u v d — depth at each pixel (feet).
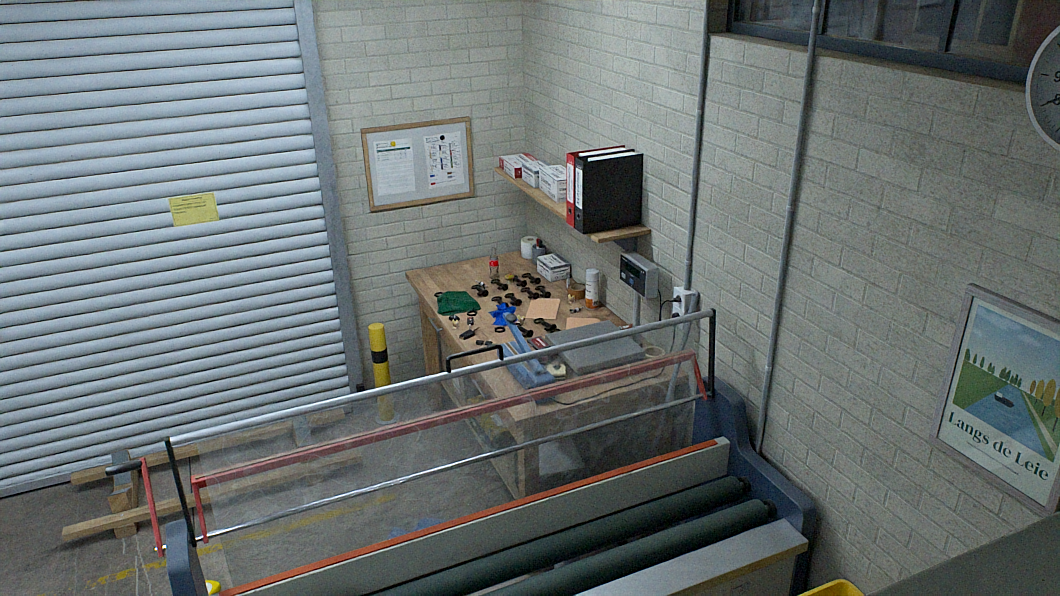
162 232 12.439
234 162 12.462
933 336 6.854
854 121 7.201
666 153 10.212
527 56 13.692
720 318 9.811
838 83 7.289
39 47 10.804
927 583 1.955
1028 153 5.747
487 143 14.286
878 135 6.979
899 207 6.921
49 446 13.068
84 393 12.949
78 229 11.924
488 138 14.255
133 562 11.698
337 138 13.139
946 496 7.067
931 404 7.020
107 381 13.033
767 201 8.546
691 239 10.001
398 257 14.469
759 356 9.223
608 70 11.182
